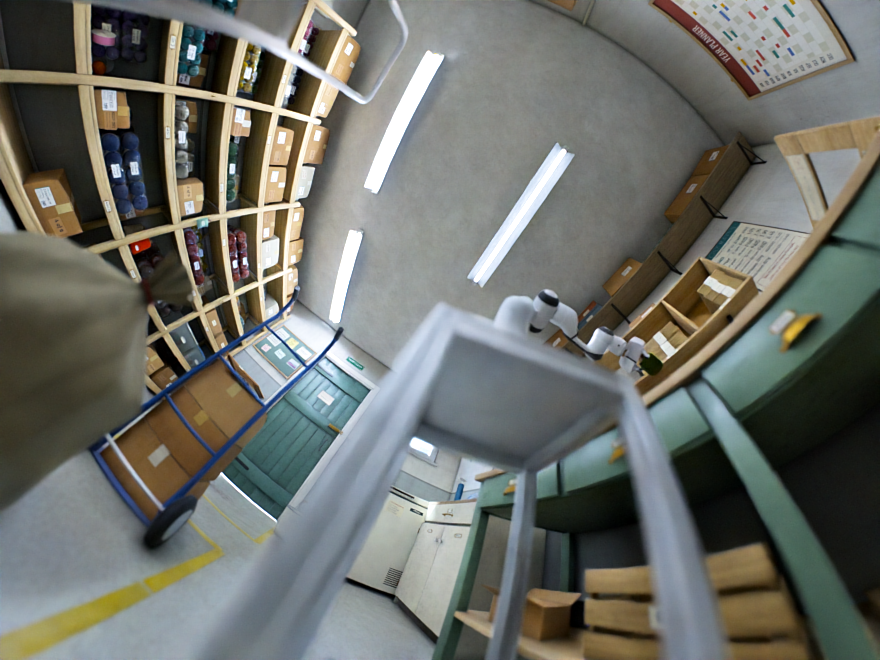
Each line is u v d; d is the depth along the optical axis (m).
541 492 0.516
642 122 0.839
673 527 0.081
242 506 0.883
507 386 0.359
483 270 1.900
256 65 0.614
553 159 1.264
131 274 0.576
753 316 0.179
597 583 0.212
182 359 1.214
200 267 1.135
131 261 0.551
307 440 1.874
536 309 0.862
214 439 0.475
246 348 2.135
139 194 0.453
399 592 0.720
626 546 0.445
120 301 0.146
